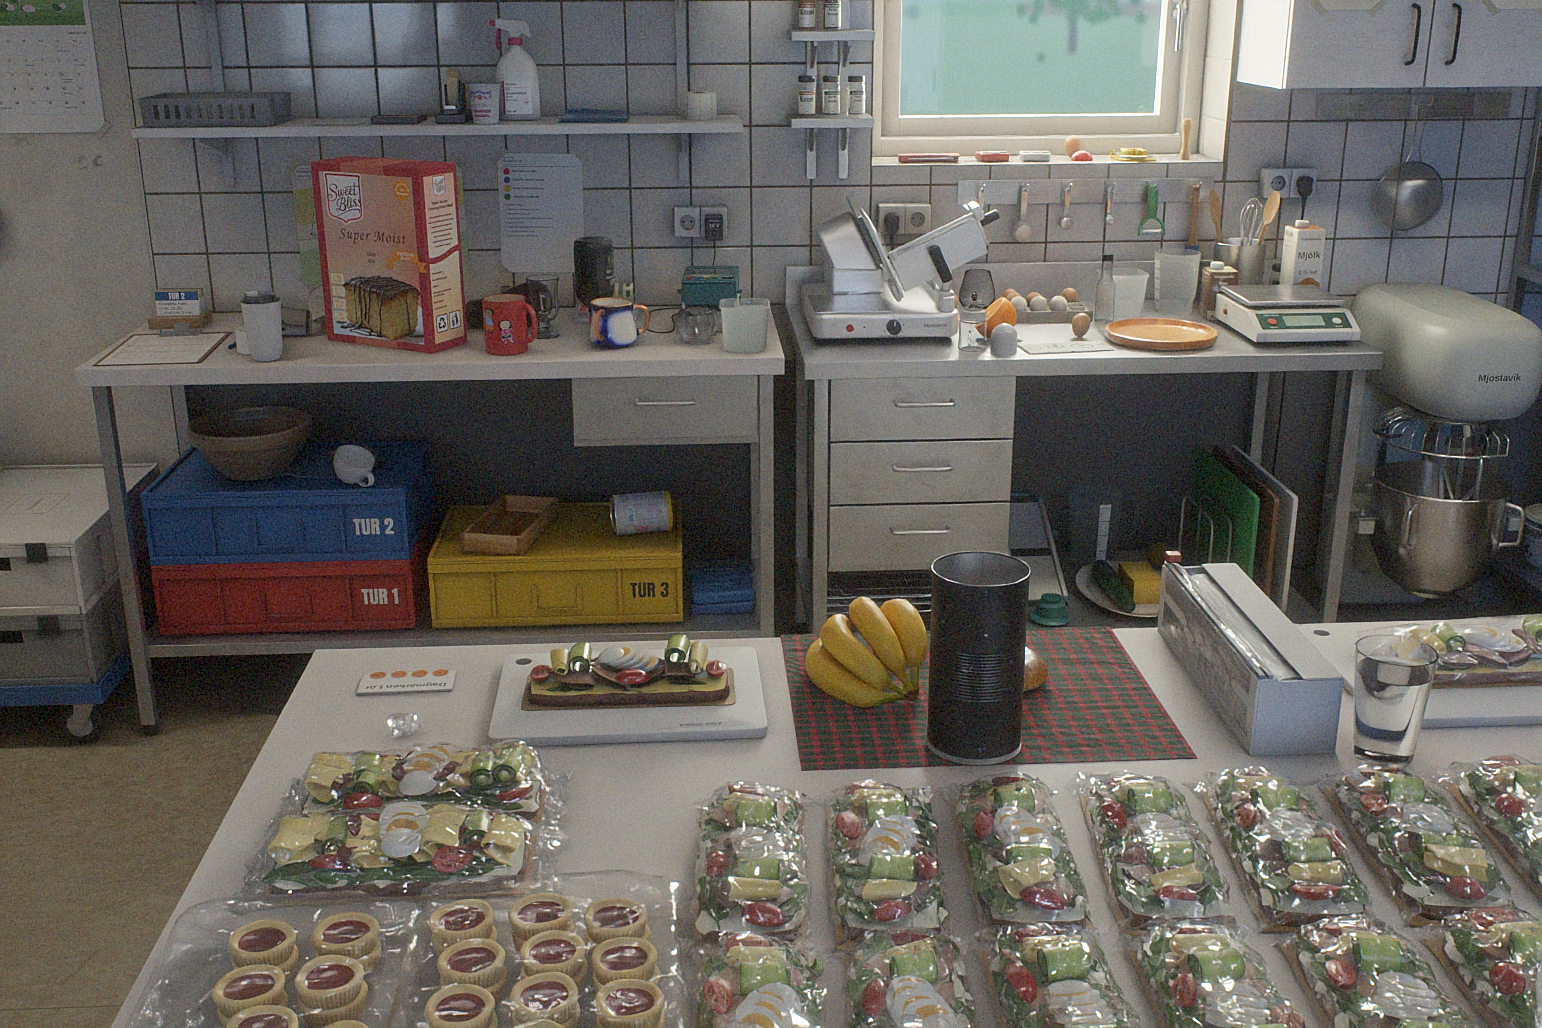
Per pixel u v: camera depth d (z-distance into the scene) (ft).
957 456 11.580
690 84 12.620
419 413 13.376
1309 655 5.467
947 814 5.006
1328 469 13.719
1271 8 12.039
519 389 13.357
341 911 4.498
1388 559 12.570
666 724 5.531
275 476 12.257
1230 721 5.555
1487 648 5.925
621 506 12.477
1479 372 11.591
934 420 11.481
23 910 9.869
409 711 5.729
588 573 12.197
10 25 12.190
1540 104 12.973
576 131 11.860
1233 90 12.879
